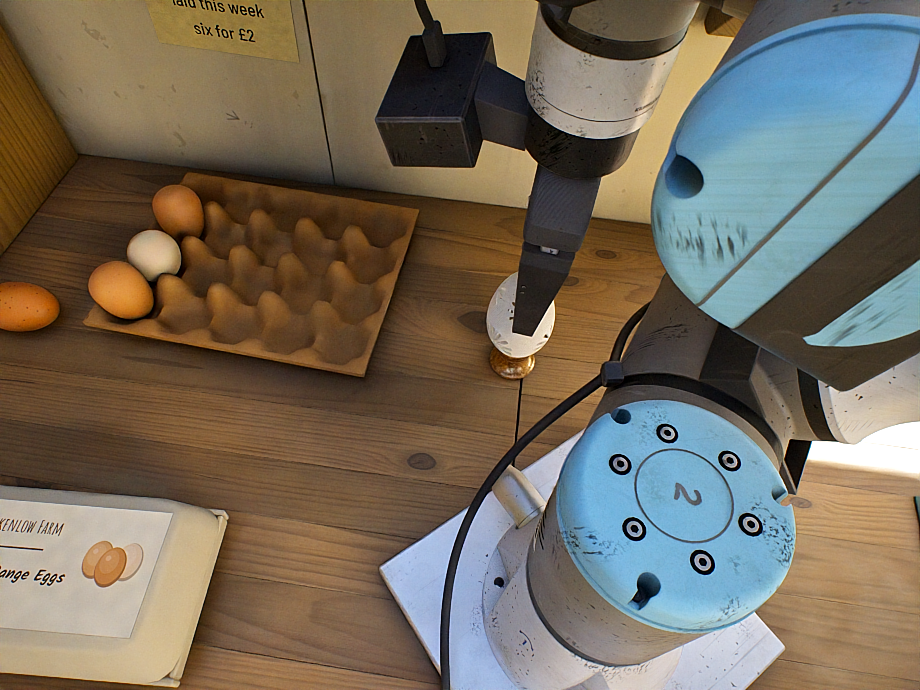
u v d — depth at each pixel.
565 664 0.318
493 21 0.489
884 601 0.425
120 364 0.515
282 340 0.531
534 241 0.319
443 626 0.346
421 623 0.389
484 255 0.603
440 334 0.545
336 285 0.549
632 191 0.608
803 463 0.305
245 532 0.437
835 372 0.127
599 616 0.244
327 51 0.531
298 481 0.460
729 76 0.112
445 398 0.507
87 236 0.598
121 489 0.452
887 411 0.260
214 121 0.610
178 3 0.513
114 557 0.352
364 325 0.522
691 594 0.209
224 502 0.449
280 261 0.547
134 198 0.631
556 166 0.296
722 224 0.116
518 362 0.506
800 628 0.413
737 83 0.106
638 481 0.232
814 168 0.099
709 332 0.288
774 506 0.228
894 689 0.394
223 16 0.517
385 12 0.495
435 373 0.521
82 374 0.508
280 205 0.614
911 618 0.419
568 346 0.542
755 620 0.397
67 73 0.588
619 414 0.255
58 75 0.591
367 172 0.636
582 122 0.264
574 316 0.562
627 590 0.212
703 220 0.117
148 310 0.529
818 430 0.276
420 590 0.401
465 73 0.293
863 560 0.441
